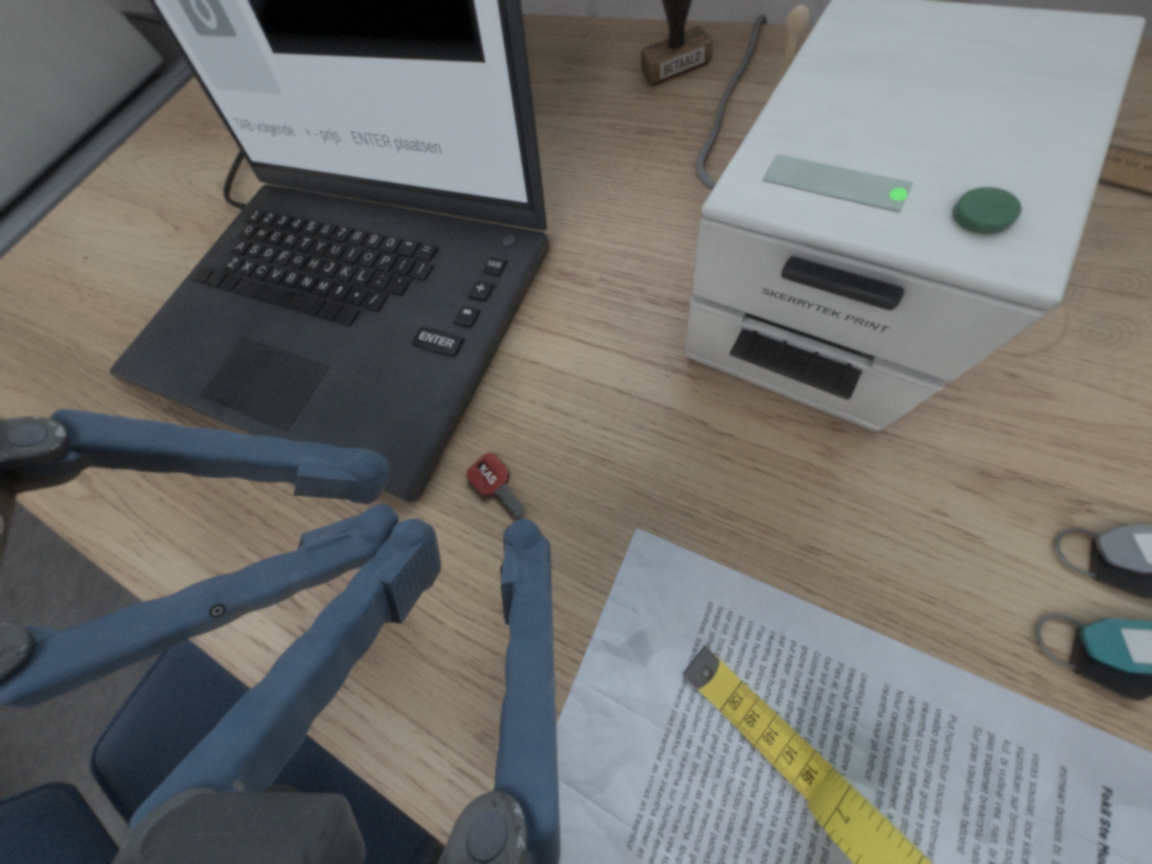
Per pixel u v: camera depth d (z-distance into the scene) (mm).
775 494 242
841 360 203
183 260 423
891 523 226
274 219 392
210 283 372
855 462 241
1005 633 200
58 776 970
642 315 303
